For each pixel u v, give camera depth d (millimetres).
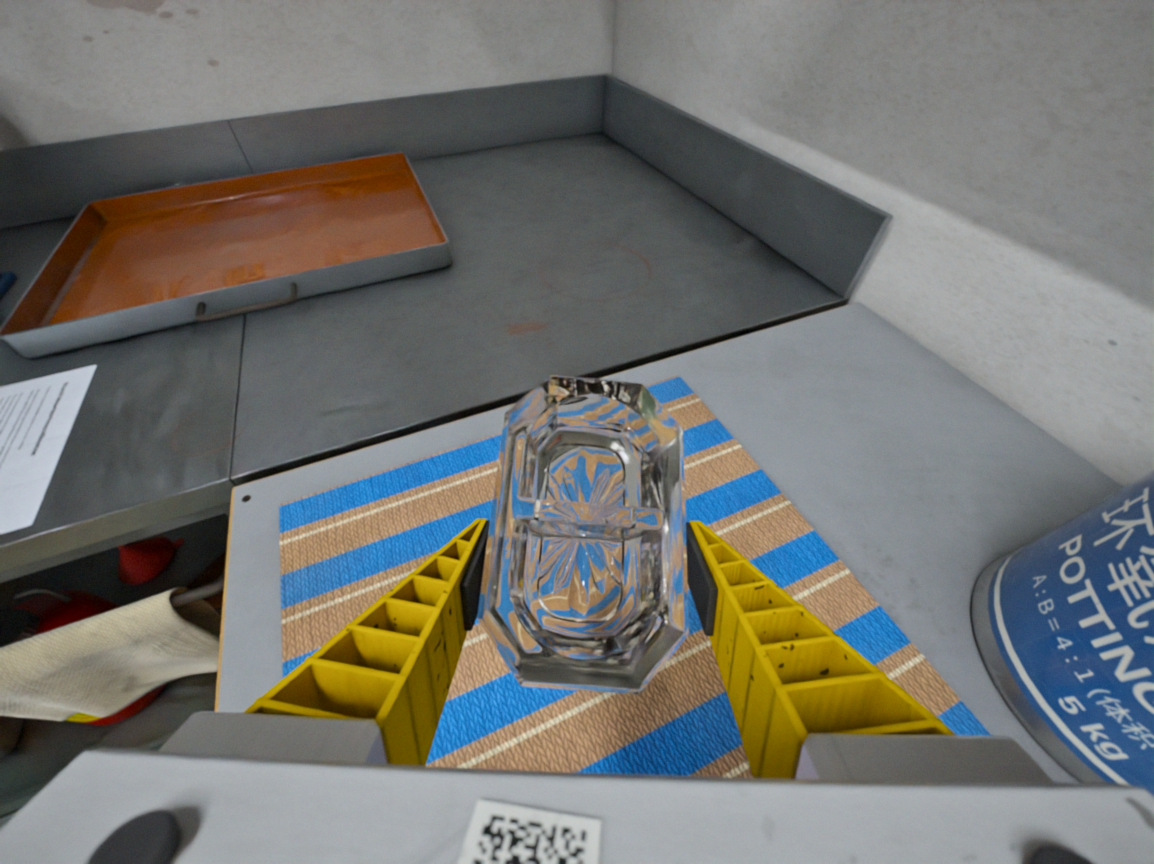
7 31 574
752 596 103
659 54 746
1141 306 331
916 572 319
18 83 609
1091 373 369
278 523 349
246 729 63
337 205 718
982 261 418
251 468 384
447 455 386
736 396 435
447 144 858
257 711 71
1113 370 356
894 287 503
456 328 509
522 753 249
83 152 672
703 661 279
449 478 370
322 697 82
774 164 575
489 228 668
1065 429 397
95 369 471
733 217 671
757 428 408
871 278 525
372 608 96
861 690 76
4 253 642
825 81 504
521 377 455
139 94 665
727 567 111
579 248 626
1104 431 372
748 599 103
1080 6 313
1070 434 395
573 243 635
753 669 83
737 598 102
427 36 748
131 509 361
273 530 345
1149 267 322
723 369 461
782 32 533
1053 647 238
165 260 611
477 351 483
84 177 692
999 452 388
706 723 257
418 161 852
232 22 650
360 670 78
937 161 427
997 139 380
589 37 837
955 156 412
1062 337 380
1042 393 405
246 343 496
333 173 771
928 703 262
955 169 416
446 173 810
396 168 803
